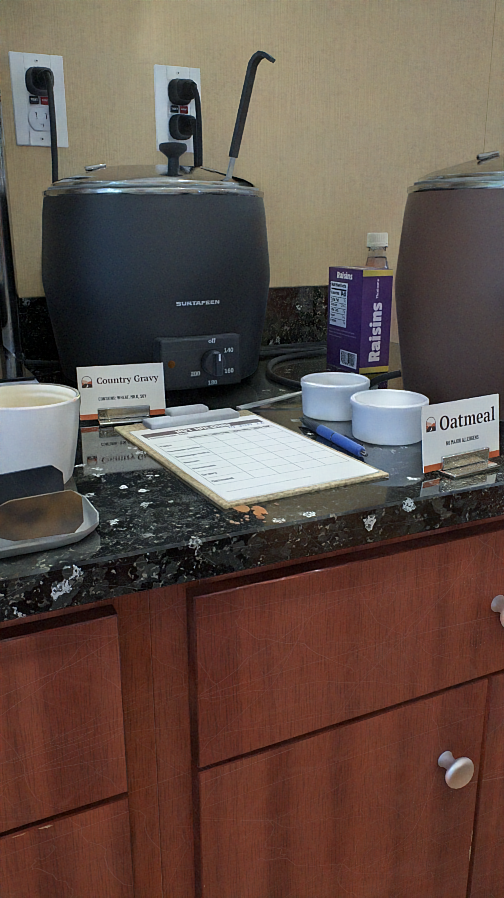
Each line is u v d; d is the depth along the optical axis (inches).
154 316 32.63
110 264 32.04
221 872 24.41
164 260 31.93
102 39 40.59
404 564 24.39
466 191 27.19
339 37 46.38
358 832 26.79
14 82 39.08
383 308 40.11
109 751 21.32
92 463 25.69
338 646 24.07
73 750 20.80
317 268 49.88
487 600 26.58
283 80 45.55
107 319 32.92
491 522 26.53
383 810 27.07
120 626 21.28
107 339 33.33
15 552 18.37
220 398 35.16
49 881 21.58
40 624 19.83
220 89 44.04
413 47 48.74
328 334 43.20
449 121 51.36
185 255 32.12
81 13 39.82
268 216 47.41
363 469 24.50
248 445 27.16
